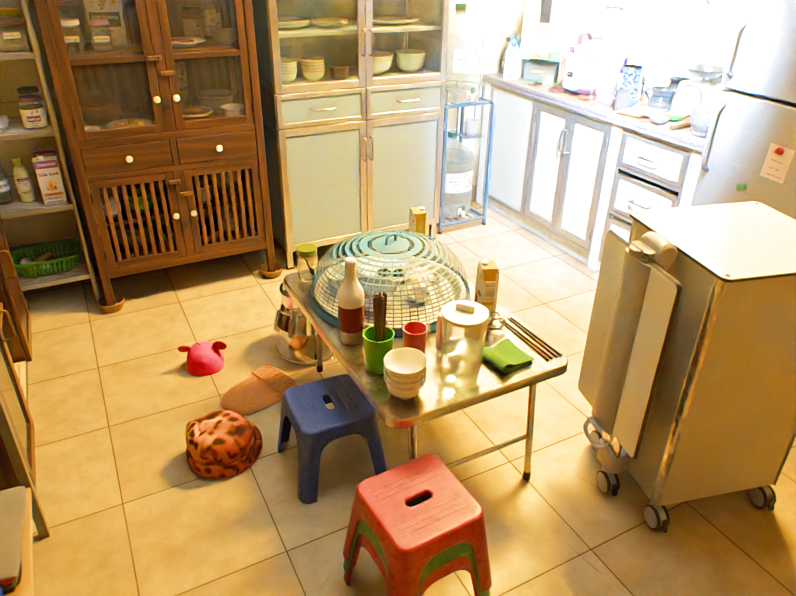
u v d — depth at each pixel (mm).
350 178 3296
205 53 2696
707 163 2530
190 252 3052
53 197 2778
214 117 2841
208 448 2027
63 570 1772
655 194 2947
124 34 2690
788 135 2213
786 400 1796
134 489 2034
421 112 3314
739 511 1999
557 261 3533
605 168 3187
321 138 3122
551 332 2892
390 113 3232
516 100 3710
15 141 2903
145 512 1954
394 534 1465
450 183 3771
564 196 3512
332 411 1997
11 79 2793
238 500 2002
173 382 2522
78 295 3110
